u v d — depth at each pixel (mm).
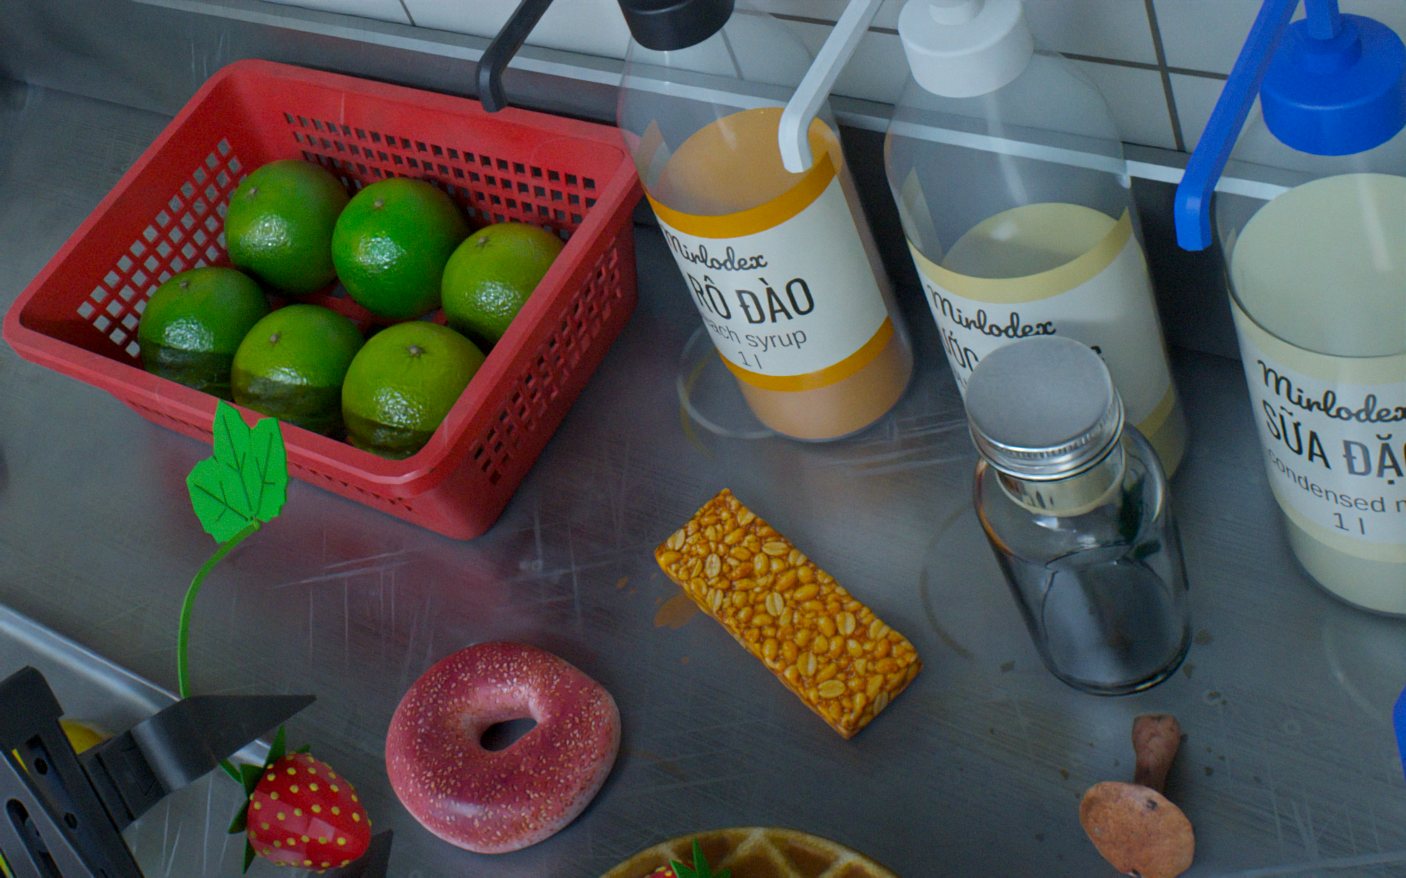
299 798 540
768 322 795
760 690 770
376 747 819
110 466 1009
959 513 795
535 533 871
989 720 724
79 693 898
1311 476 660
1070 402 640
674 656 796
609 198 880
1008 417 645
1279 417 653
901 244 871
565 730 764
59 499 1006
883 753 731
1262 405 662
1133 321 707
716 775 750
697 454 869
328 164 1067
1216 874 654
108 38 1193
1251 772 674
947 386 844
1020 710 723
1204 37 703
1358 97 565
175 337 969
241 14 1078
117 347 1023
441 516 858
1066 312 690
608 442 894
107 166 1212
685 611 810
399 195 973
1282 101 577
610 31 913
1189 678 707
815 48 835
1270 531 737
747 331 804
